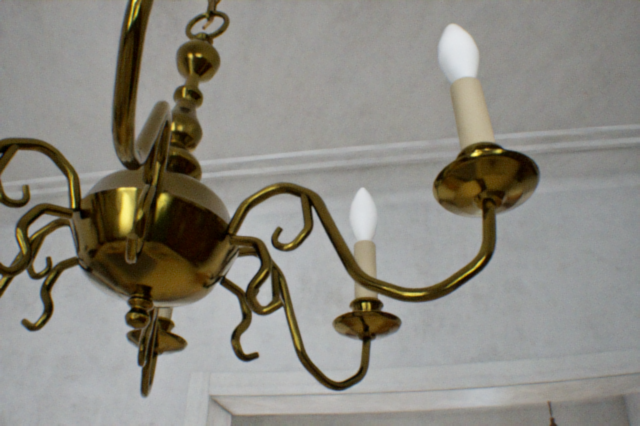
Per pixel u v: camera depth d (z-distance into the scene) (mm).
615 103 1935
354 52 1781
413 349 2008
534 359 1893
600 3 1581
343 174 2317
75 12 1636
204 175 2308
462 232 2273
